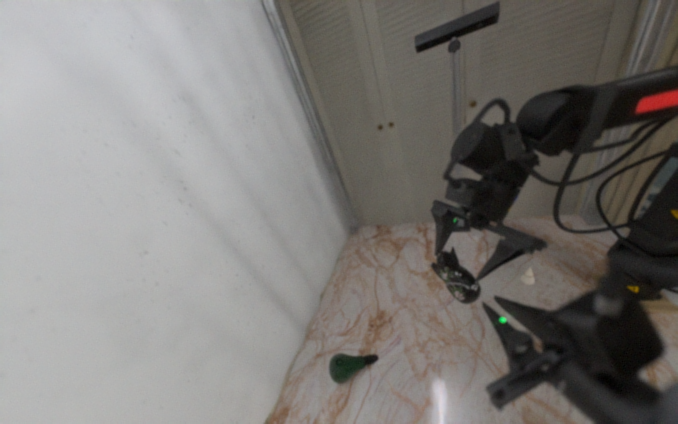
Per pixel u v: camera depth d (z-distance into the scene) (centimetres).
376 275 73.2
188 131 37.9
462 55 105.2
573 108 25.3
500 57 102.0
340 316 64.8
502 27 95.5
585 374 18.3
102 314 27.4
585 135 26.1
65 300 24.9
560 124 25.8
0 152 22.0
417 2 99.5
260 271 51.1
